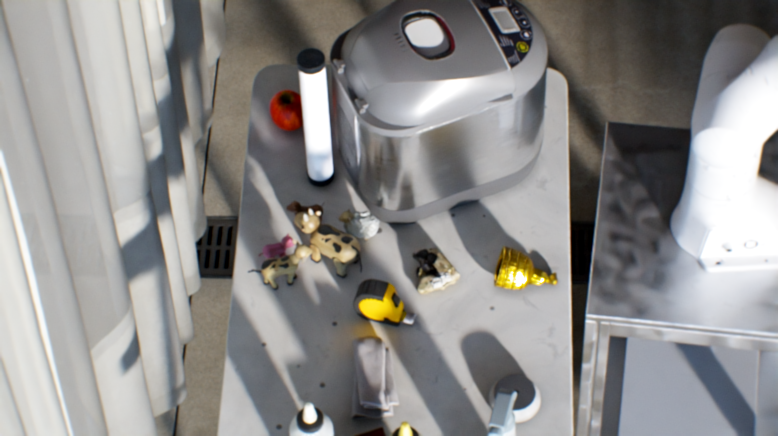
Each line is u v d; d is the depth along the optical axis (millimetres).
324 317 3456
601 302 3488
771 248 3517
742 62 3283
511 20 3447
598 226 3583
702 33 4803
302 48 4803
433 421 3332
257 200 3605
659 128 3709
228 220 4513
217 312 4369
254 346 3425
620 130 3708
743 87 3216
